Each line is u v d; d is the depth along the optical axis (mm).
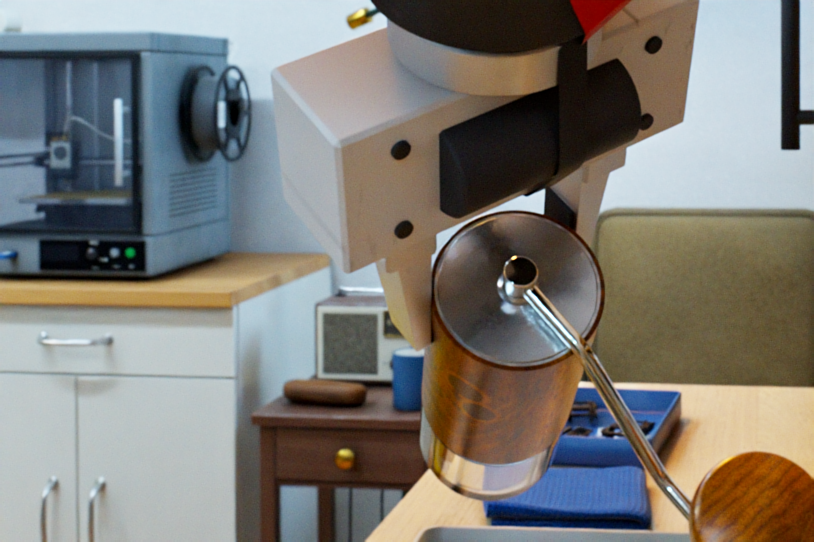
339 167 402
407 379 2436
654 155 3128
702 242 2861
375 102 410
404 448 2400
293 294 2965
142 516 2673
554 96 435
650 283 2854
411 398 2436
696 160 3116
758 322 2830
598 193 504
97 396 2680
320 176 416
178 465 2661
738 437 1116
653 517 910
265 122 3245
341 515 3240
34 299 2671
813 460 1047
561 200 509
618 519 886
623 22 446
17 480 2705
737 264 2846
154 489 2668
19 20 3197
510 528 819
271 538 2438
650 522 882
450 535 821
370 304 2638
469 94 417
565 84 419
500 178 424
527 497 915
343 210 413
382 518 3092
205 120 2860
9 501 2708
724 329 2833
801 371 2803
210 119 2858
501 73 409
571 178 498
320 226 433
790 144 872
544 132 430
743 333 2829
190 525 2660
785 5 872
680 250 2861
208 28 3259
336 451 2416
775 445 1091
